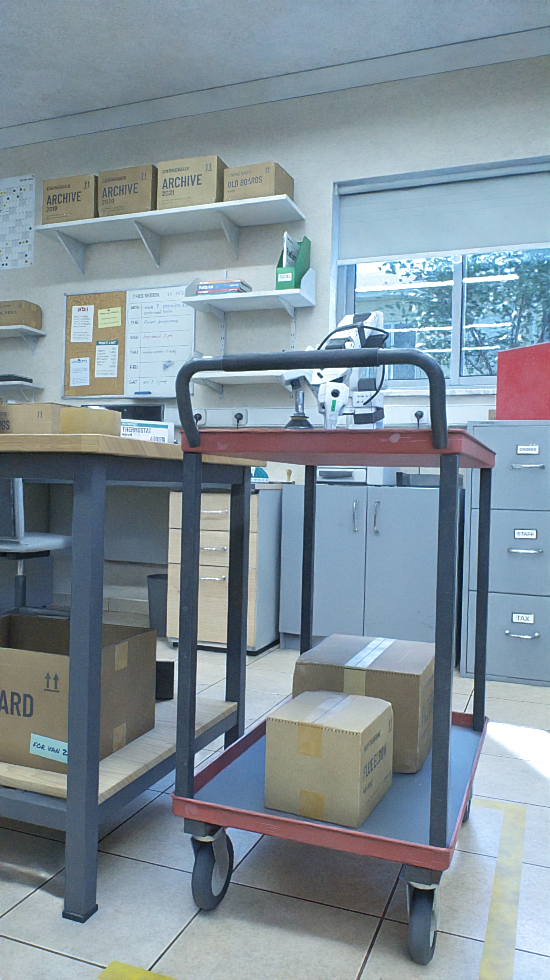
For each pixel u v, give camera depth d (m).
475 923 1.257
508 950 1.183
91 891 1.249
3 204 4.487
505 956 1.168
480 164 3.494
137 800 1.712
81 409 1.251
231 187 3.651
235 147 3.936
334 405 1.185
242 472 1.825
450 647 1.070
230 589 1.843
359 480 3.215
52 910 1.263
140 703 1.563
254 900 1.311
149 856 1.456
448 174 3.567
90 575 1.225
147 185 3.794
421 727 1.427
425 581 3.081
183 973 1.109
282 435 1.158
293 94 3.807
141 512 4.052
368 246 3.739
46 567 4.260
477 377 3.629
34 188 4.406
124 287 4.181
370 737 1.230
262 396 3.878
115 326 4.189
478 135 3.485
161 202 3.762
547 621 2.797
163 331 4.077
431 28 3.338
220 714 1.738
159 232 4.036
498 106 3.453
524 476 2.828
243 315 3.918
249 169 3.609
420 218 3.645
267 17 3.291
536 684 2.811
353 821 1.187
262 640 3.225
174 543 3.271
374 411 1.341
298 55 3.579
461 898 1.334
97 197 3.951
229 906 1.290
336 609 3.219
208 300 3.707
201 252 4.007
